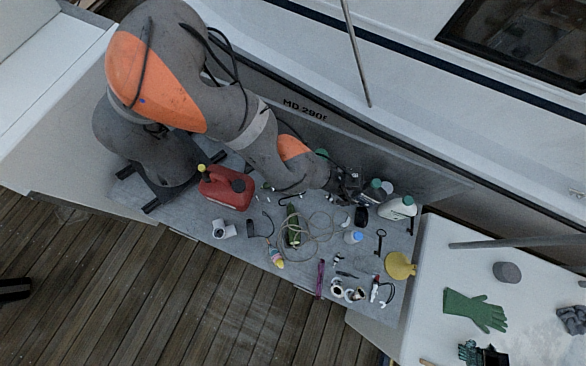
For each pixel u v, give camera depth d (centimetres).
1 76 76.9
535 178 141.8
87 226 179.6
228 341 163.0
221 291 172.8
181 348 159.4
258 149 52.5
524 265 117.2
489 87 117.2
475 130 143.4
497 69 107.7
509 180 139.3
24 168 75.1
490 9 210.0
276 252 96.2
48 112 75.1
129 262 173.9
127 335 159.1
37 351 152.2
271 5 125.1
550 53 220.3
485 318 106.1
